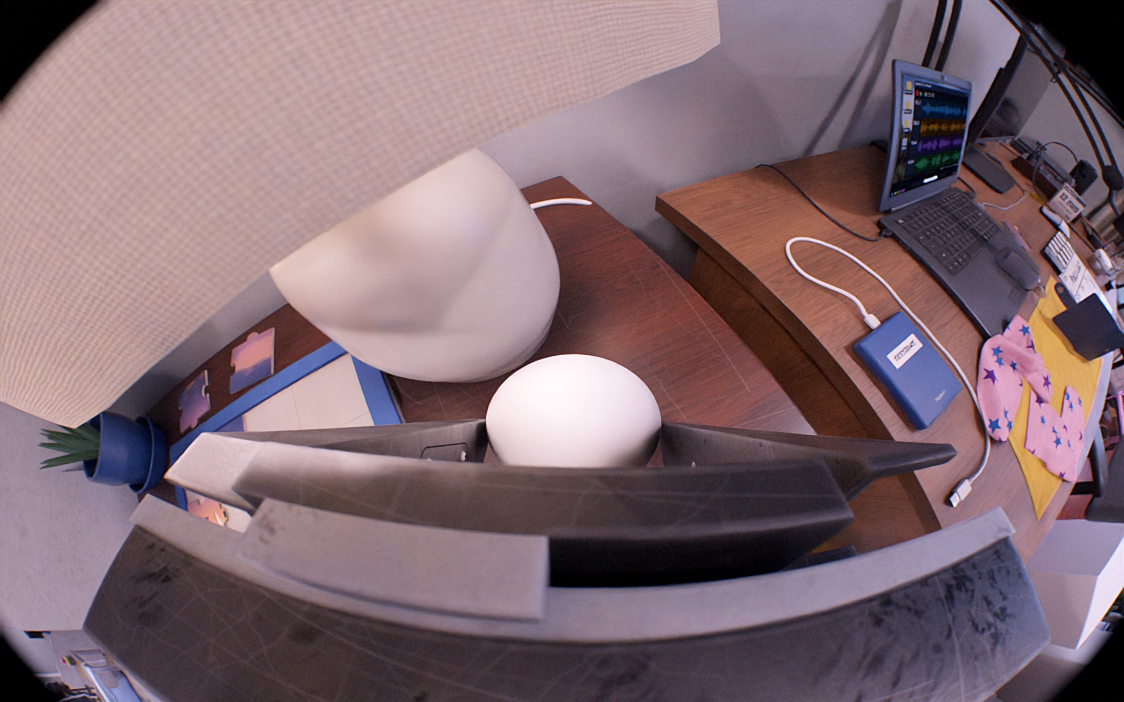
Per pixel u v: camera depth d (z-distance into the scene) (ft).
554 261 0.560
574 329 0.759
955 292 0.793
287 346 0.880
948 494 0.609
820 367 0.911
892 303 0.858
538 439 0.327
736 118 0.992
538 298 0.527
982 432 0.641
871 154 1.150
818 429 1.149
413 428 0.234
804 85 0.845
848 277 0.916
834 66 0.731
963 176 1.041
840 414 0.982
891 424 0.732
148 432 0.799
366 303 0.364
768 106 0.951
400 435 0.194
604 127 0.901
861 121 1.124
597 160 1.035
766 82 0.819
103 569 0.436
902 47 0.537
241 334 0.947
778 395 0.640
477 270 0.398
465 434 0.327
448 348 0.482
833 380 0.880
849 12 0.408
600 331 0.749
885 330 0.785
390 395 0.741
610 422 0.327
